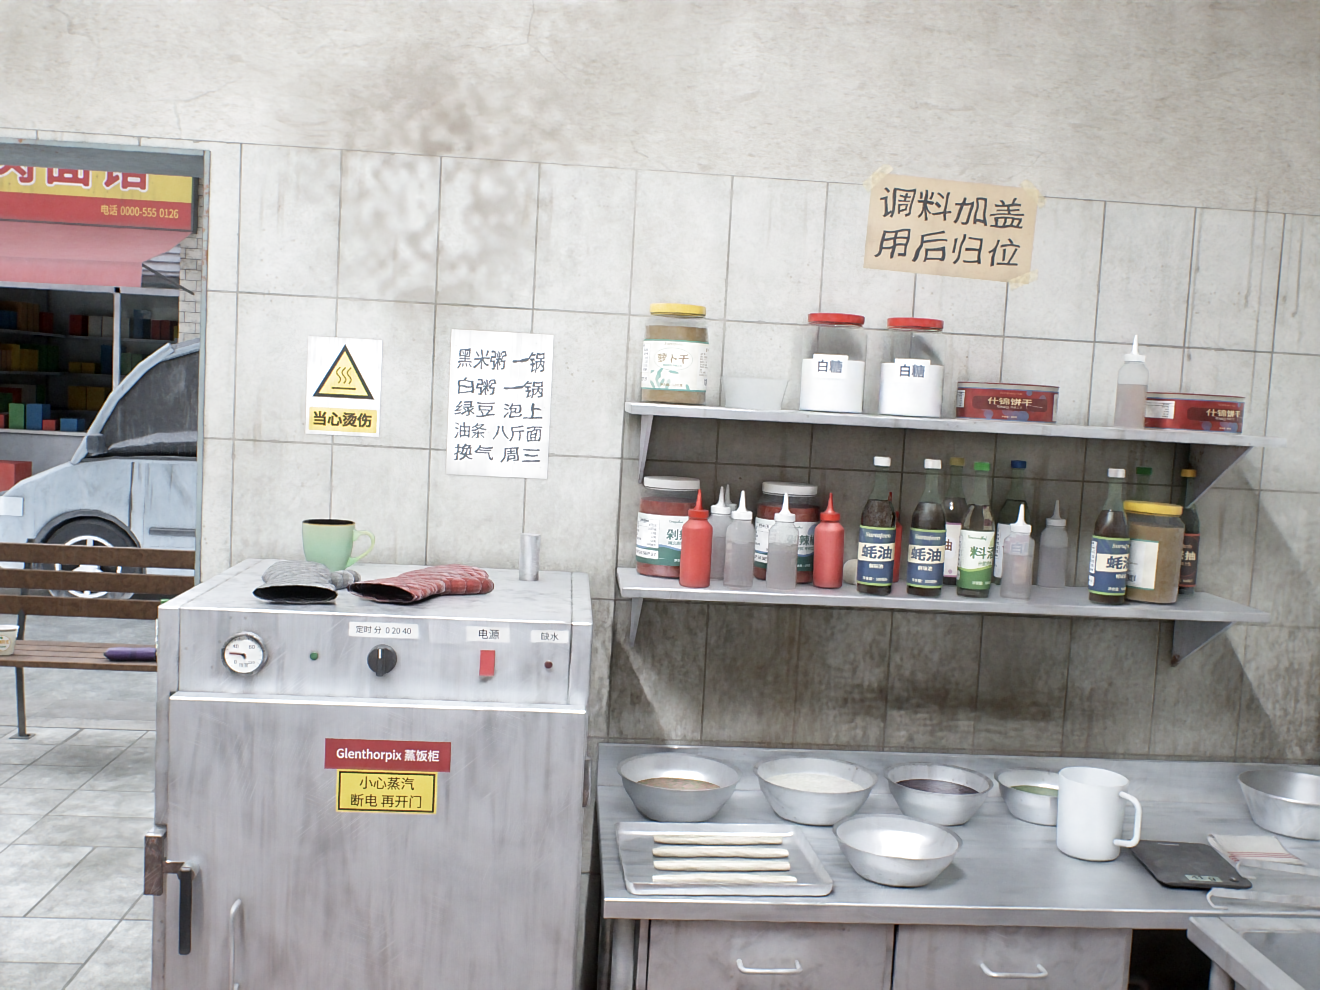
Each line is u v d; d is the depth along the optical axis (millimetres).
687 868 2252
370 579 2427
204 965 2059
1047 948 2203
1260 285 2753
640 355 2668
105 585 5507
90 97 2542
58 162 2747
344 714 2041
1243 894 2228
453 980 2092
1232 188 2730
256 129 2571
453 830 2070
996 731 2797
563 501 2682
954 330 2712
